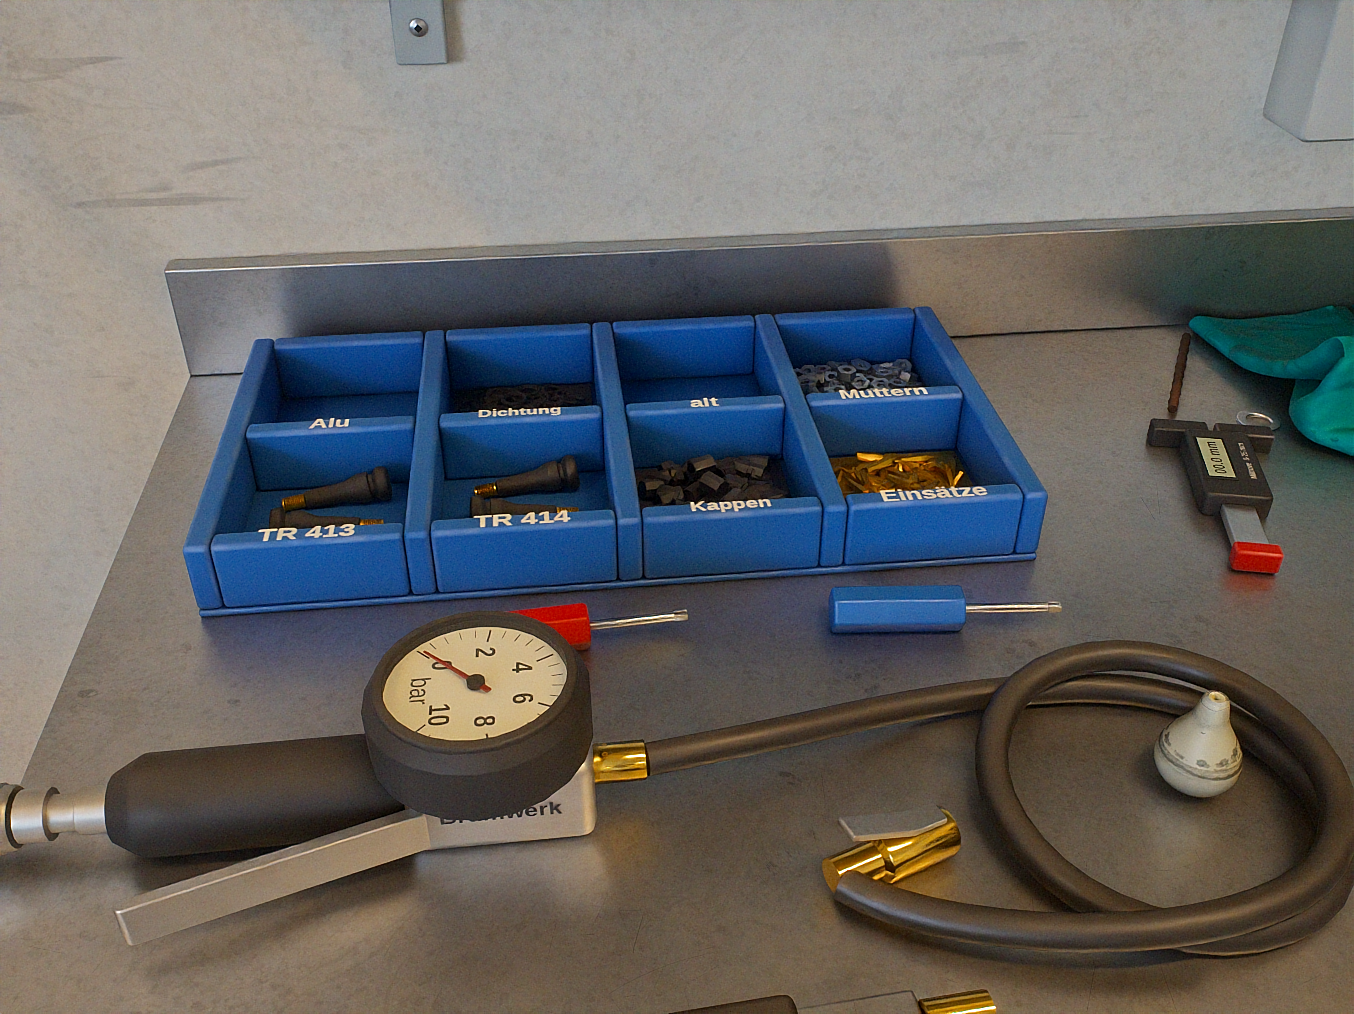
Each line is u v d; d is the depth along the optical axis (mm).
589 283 775
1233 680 521
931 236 785
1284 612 597
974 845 483
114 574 619
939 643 578
